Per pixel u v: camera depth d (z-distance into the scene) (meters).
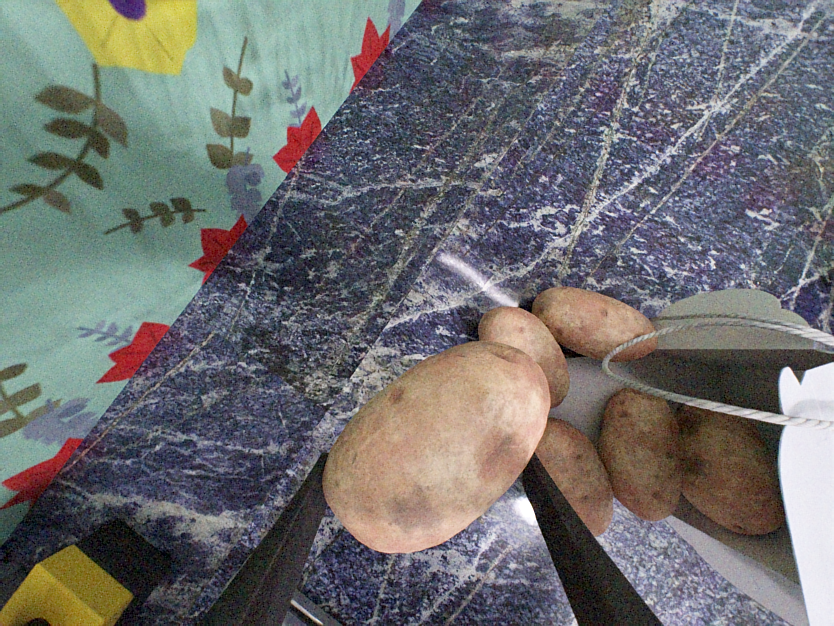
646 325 0.206
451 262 0.267
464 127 0.283
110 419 0.256
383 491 0.078
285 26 0.200
